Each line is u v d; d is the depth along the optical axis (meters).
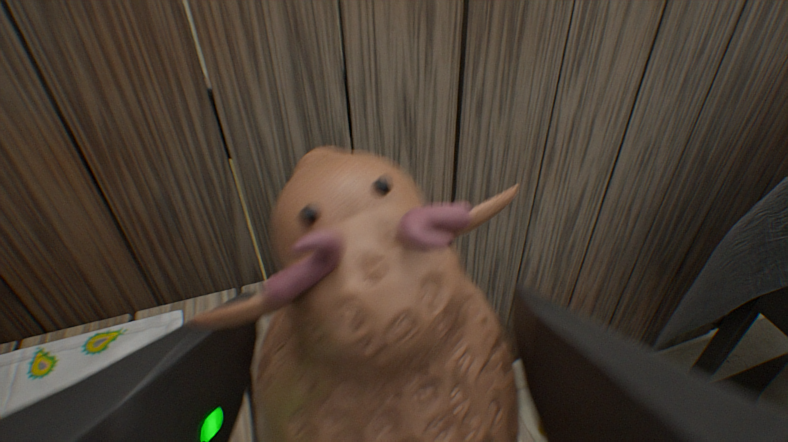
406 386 0.073
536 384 0.085
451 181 0.682
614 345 0.069
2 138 0.454
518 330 0.095
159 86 0.474
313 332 0.066
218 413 0.079
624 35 0.618
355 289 0.063
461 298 0.071
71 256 0.558
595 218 0.846
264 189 0.588
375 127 0.586
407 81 0.561
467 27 0.540
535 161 0.708
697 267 1.090
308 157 0.077
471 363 0.079
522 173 0.715
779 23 0.691
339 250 0.061
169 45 0.454
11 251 0.529
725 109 0.774
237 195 0.582
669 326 0.874
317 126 0.558
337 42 0.504
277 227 0.073
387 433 0.074
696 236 1.000
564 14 0.569
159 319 0.381
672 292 1.127
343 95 0.544
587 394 0.067
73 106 0.459
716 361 0.927
